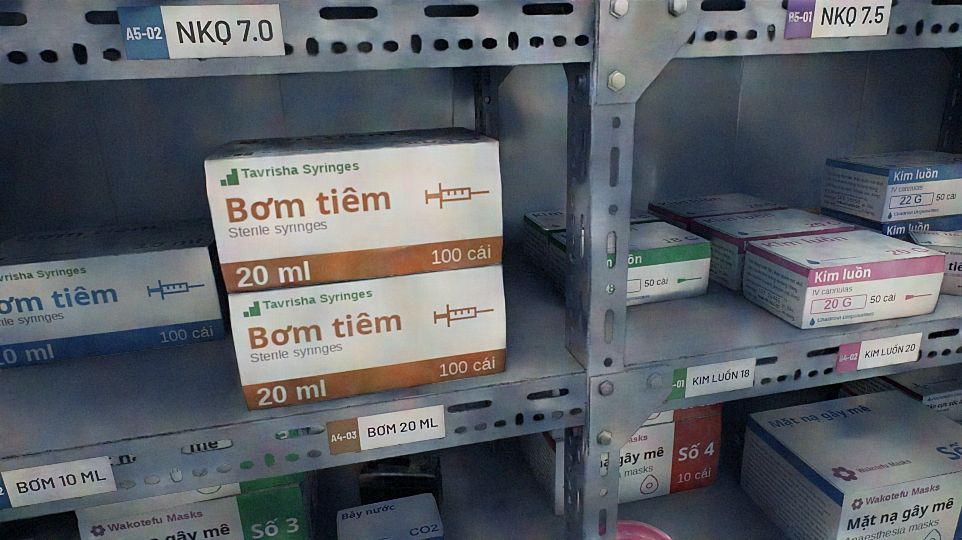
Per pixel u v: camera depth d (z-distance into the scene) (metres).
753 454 0.915
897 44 0.556
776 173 1.110
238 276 0.501
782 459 0.851
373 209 0.509
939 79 1.128
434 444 0.573
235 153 0.505
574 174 0.562
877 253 0.670
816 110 1.090
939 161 0.799
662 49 0.504
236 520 0.795
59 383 0.601
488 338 0.571
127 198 0.880
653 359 0.603
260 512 0.799
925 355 0.681
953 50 1.093
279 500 0.800
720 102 1.044
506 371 0.590
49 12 0.407
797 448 0.836
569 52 0.492
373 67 0.462
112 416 0.538
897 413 0.908
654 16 0.495
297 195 0.492
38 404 0.563
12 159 0.834
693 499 0.936
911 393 0.989
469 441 0.580
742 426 1.115
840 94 1.091
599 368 0.586
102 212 0.879
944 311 0.687
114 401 0.563
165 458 0.517
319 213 0.500
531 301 0.762
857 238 0.727
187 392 0.574
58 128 0.835
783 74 1.054
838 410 0.921
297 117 0.899
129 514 0.756
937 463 0.795
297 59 0.448
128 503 0.751
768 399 1.199
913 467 0.789
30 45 0.410
